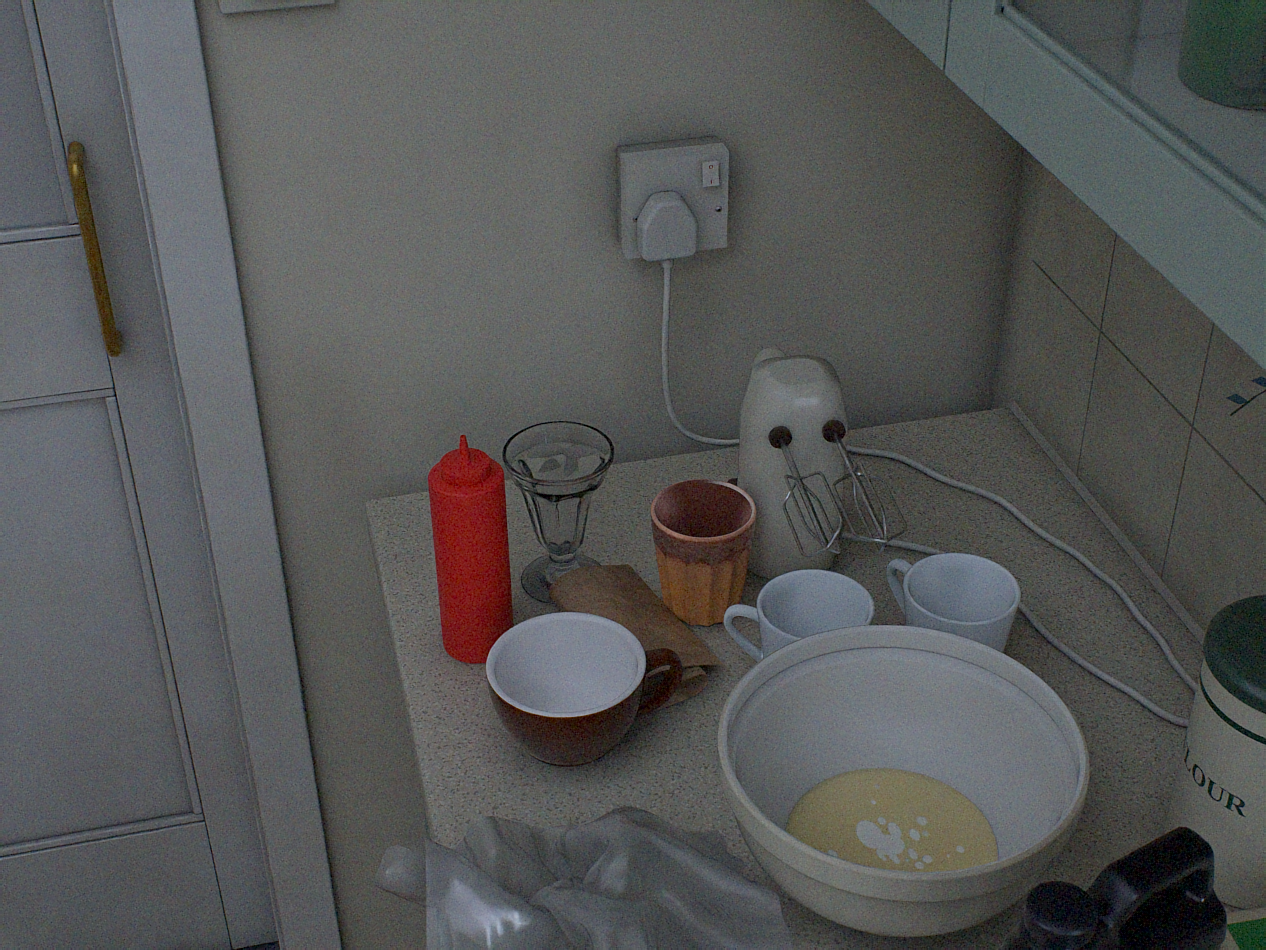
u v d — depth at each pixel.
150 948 2.195
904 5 0.948
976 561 1.287
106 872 2.107
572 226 1.469
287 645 1.620
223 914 2.195
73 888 2.108
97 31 1.555
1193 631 1.340
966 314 1.621
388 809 1.786
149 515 1.845
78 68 1.569
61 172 1.621
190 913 2.179
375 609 1.640
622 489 1.509
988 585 1.288
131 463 1.806
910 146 1.507
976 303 1.617
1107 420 1.437
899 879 0.983
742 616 1.362
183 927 2.189
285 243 1.413
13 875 2.073
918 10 0.930
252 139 1.358
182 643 1.948
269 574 1.571
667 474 1.528
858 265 1.561
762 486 1.342
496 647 1.226
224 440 1.483
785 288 1.556
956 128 1.509
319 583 1.608
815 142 1.482
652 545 1.441
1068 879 1.133
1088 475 1.486
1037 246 1.518
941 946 1.088
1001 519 1.468
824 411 1.306
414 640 1.340
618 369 1.559
